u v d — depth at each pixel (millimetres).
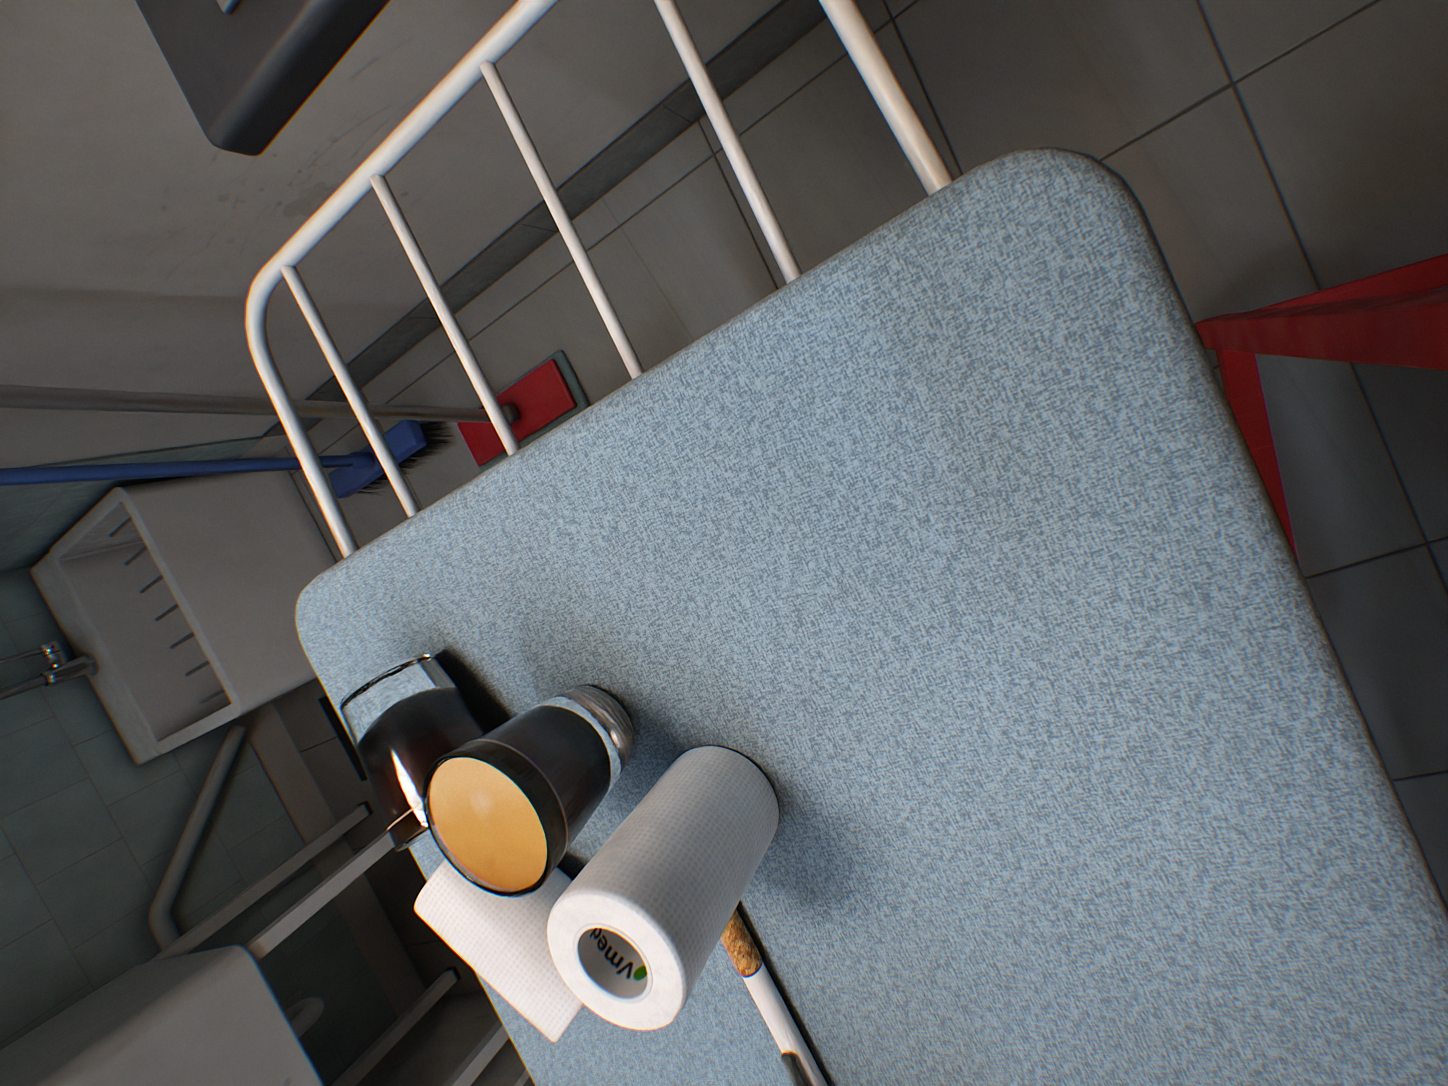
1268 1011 200
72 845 1460
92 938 1434
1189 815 195
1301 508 902
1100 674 195
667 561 240
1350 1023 192
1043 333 180
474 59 242
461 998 1845
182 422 1254
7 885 1366
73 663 1508
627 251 1172
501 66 781
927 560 206
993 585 200
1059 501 188
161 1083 1020
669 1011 185
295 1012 1441
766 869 257
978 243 181
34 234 702
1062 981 222
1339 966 190
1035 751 207
